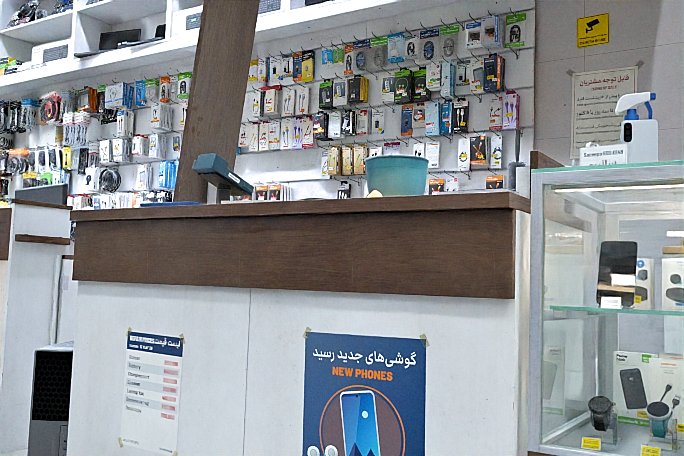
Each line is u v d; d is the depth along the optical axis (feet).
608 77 10.858
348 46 13.405
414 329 4.689
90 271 6.448
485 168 11.722
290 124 13.836
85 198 16.900
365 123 12.943
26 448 9.424
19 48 18.796
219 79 8.008
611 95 10.804
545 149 11.303
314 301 5.147
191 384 5.735
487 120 11.781
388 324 4.798
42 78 17.967
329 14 12.542
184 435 5.727
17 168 18.350
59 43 16.935
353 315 4.956
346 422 4.905
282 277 5.244
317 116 13.257
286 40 14.305
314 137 13.255
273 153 14.229
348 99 13.111
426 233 4.630
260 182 14.345
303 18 12.856
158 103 15.641
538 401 4.268
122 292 6.284
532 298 4.343
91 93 16.917
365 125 12.939
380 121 12.873
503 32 11.705
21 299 9.393
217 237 5.633
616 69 10.806
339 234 5.001
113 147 16.395
